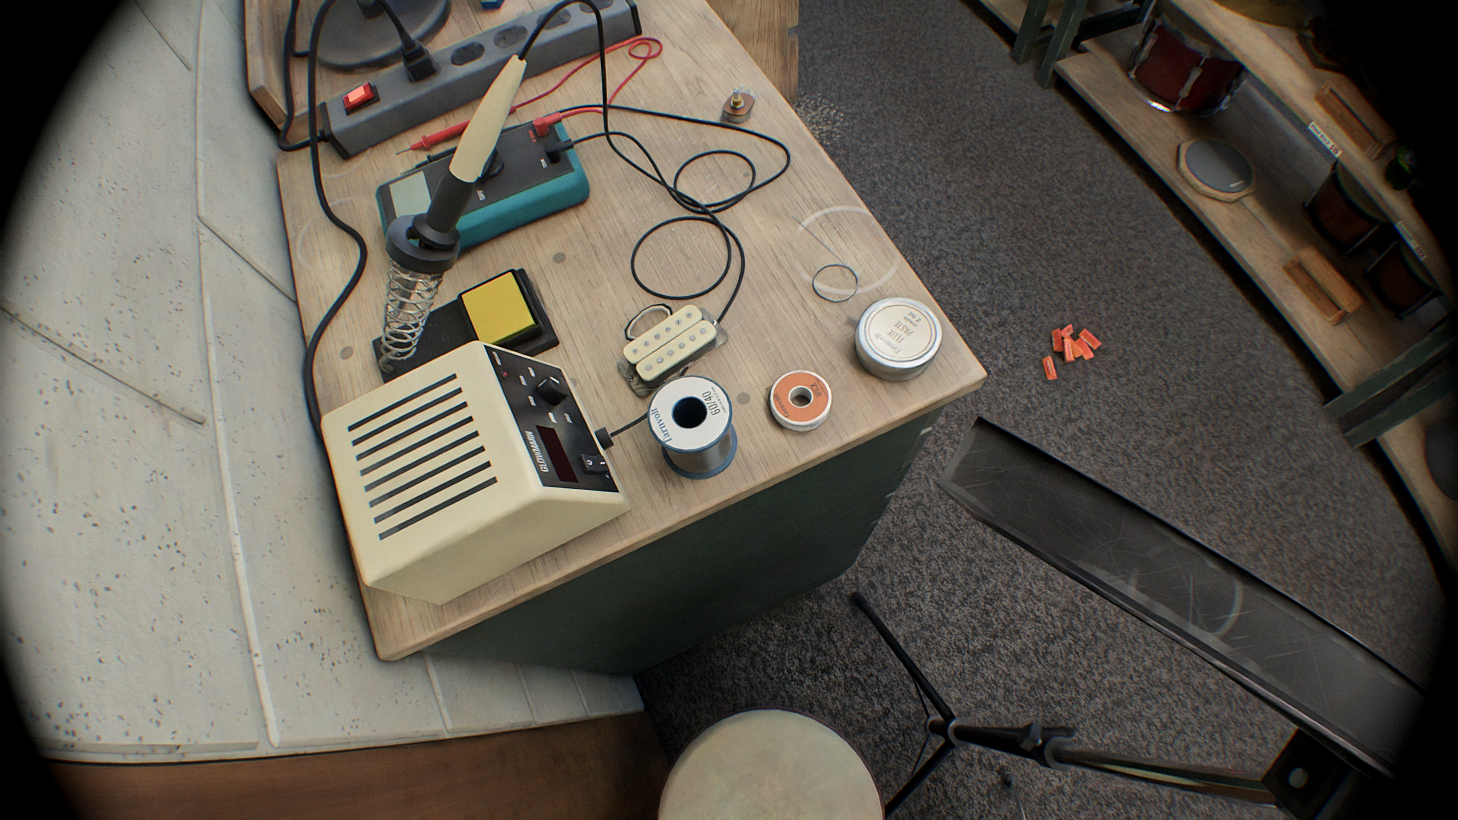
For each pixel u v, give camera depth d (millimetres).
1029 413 1406
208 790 255
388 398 395
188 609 297
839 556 1021
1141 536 392
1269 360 1401
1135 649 1212
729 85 604
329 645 401
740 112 575
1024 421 1400
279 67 676
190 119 496
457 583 418
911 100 1765
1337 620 1184
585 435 440
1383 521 1242
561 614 575
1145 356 1431
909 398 474
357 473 378
